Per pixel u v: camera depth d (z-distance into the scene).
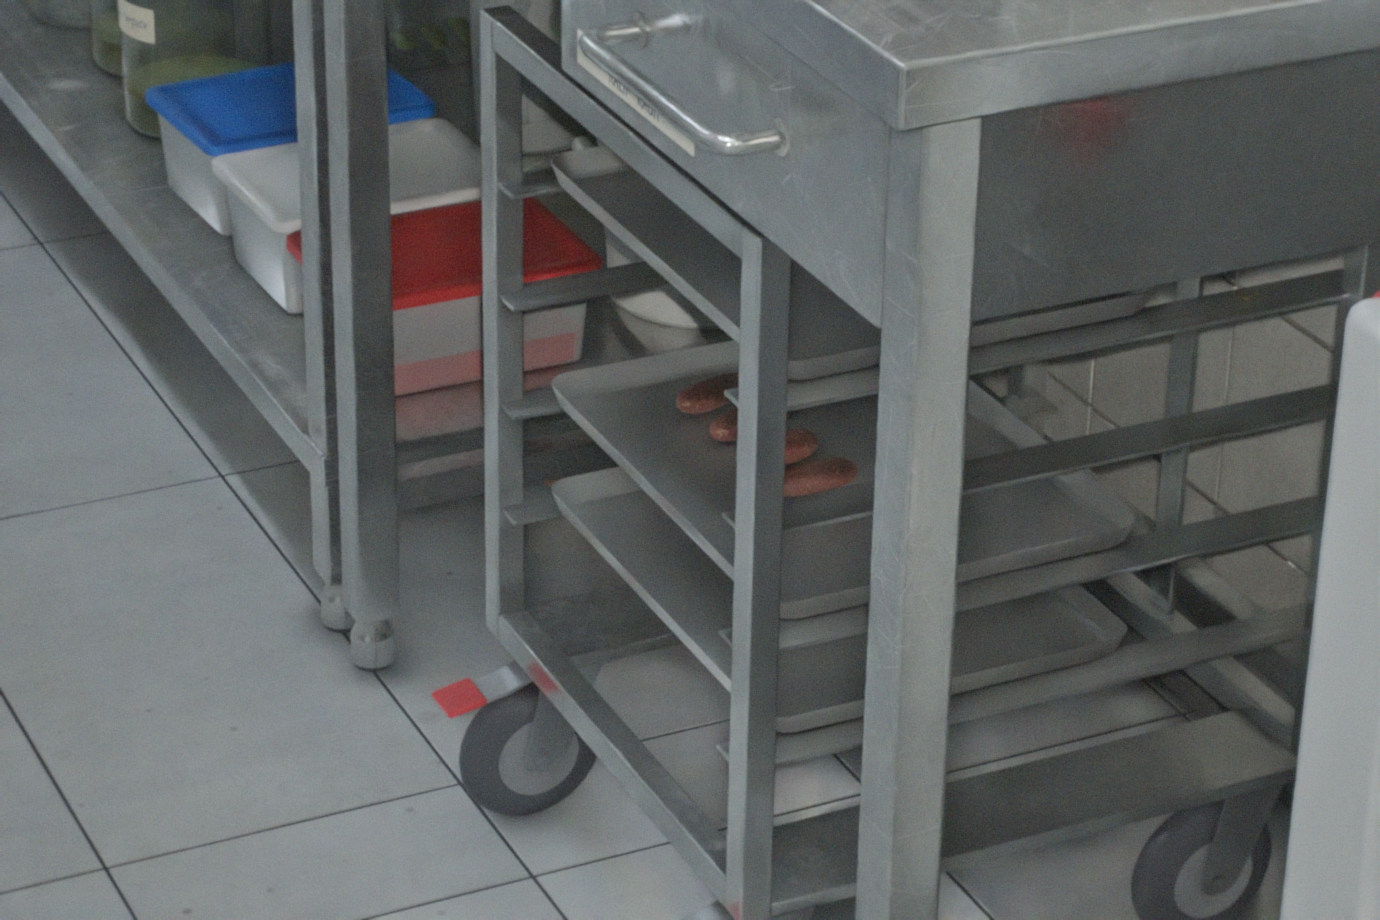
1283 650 2.811
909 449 2.065
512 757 2.863
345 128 2.871
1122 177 2.105
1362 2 2.051
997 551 2.556
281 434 3.169
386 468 3.024
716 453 2.685
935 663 2.142
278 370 3.229
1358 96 2.158
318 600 3.224
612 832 2.892
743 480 2.357
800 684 2.566
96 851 2.859
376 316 2.957
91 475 3.430
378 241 2.928
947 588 2.121
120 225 3.530
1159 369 3.028
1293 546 2.890
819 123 2.096
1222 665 2.789
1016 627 2.643
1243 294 2.517
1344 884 2.017
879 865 2.205
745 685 2.418
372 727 3.030
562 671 2.765
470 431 3.131
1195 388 2.981
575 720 2.726
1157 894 2.721
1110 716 3.065
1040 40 1.967
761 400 2.320
